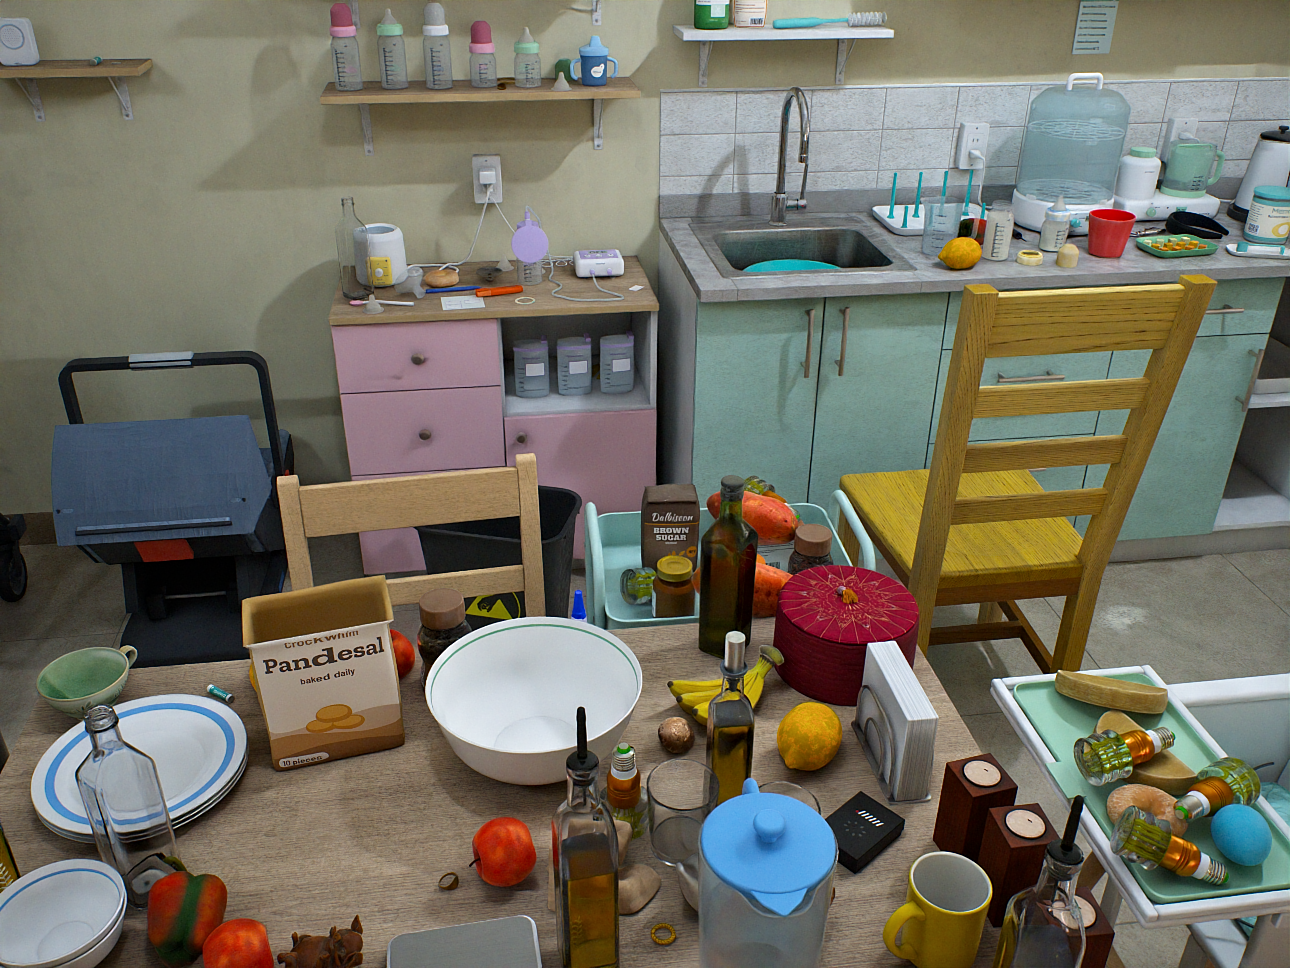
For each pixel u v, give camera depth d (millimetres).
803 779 1376
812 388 2729
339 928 1180
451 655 1421
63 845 1277
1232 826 1242
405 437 2824
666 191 3013
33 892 1159
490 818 1317
